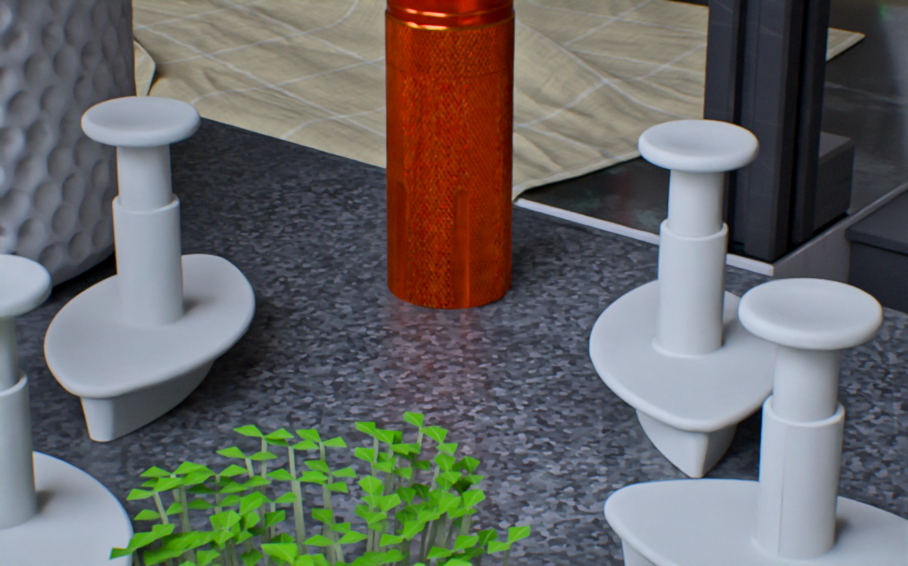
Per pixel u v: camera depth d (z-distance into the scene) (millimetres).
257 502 365
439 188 527
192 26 1003
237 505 452
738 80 753
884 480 463
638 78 939
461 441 477
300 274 558
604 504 453
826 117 900
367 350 518
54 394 497
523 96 913
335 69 949
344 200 604
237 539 356
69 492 426
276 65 954
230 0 1040
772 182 754
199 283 516
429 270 536
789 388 394
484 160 527
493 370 509
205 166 627
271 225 587
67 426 483
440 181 526
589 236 582
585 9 1030
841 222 803
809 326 384
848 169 799
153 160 480
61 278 544
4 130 517
